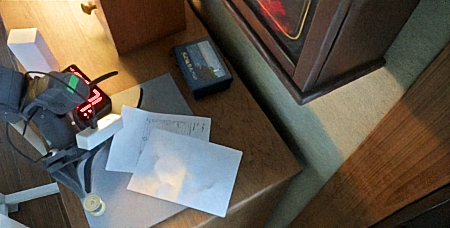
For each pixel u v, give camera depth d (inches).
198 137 31.73
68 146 24.38
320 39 13.93
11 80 23.19
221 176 29.95
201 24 38.77
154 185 29.39
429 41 15.73
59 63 35.48
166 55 36.46
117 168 30.02
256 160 31.03
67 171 26.25
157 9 33.92
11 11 38.73
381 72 19.19
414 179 19.38
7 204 57.44
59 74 23.29
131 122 31.43
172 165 30.30
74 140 25.29
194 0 42.00
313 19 13.81
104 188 29.14
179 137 31.57
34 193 57.62
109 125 24.28
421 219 24.09
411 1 14.77
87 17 38.69
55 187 58.23
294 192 38.59
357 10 13.09
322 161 29.68
